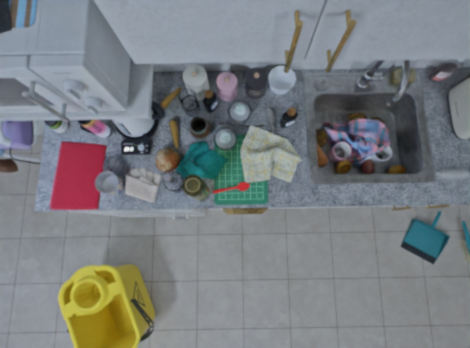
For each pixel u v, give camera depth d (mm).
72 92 682
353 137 1462
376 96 1392
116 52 797
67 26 645
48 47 636
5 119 889
